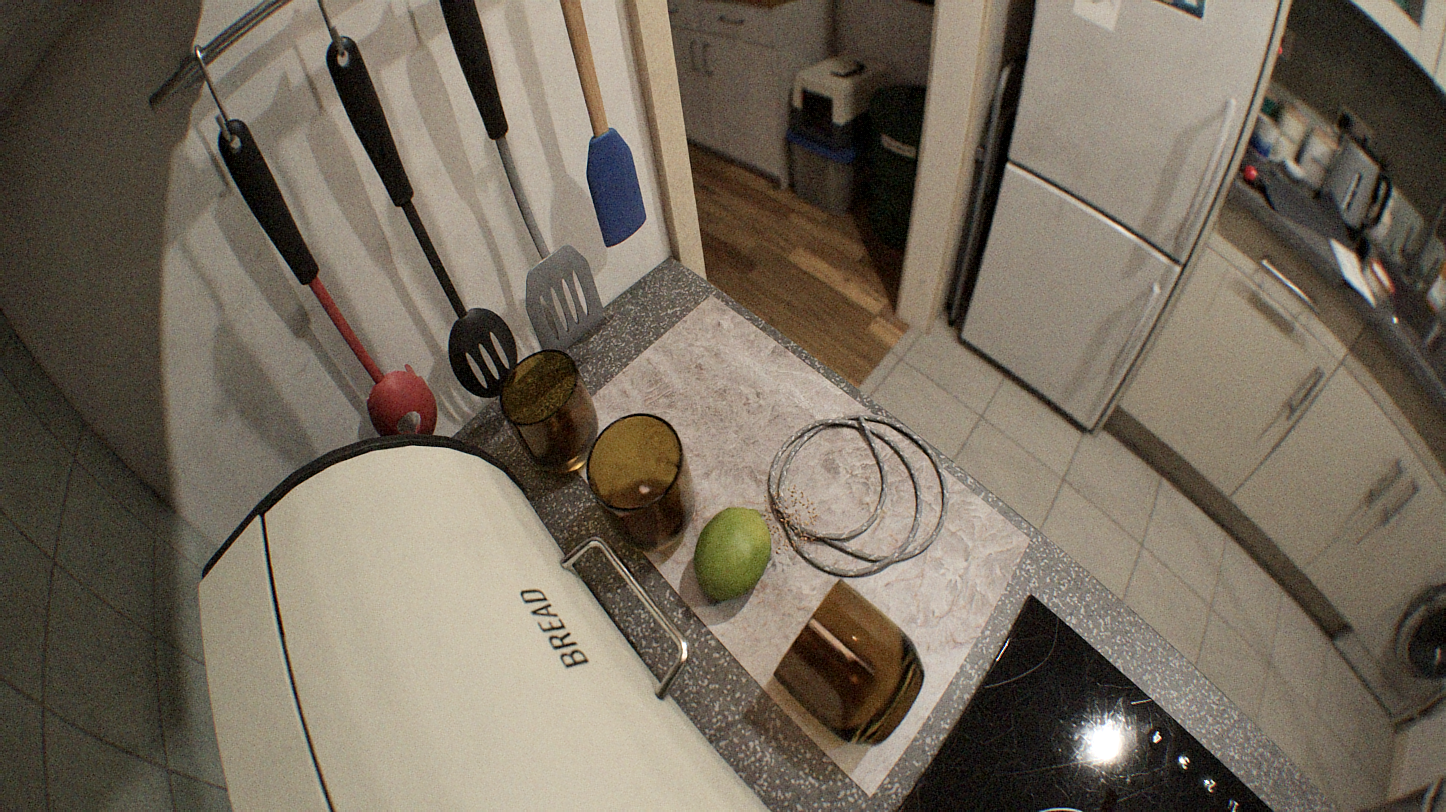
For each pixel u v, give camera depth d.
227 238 0.258
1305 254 0.590
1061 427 1.455
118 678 0.134
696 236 0.645
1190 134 0.724
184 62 0.170
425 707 0.208
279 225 0.249
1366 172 0.459
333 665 0.208
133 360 0.217
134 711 0.136
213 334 0.275
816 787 0.308
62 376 0.158
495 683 0.235
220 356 0.286
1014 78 1.292
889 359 1.688
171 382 0.253
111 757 0.098
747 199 2.303
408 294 0.412
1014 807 0.269
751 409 0.494
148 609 0.194
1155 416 1.191
